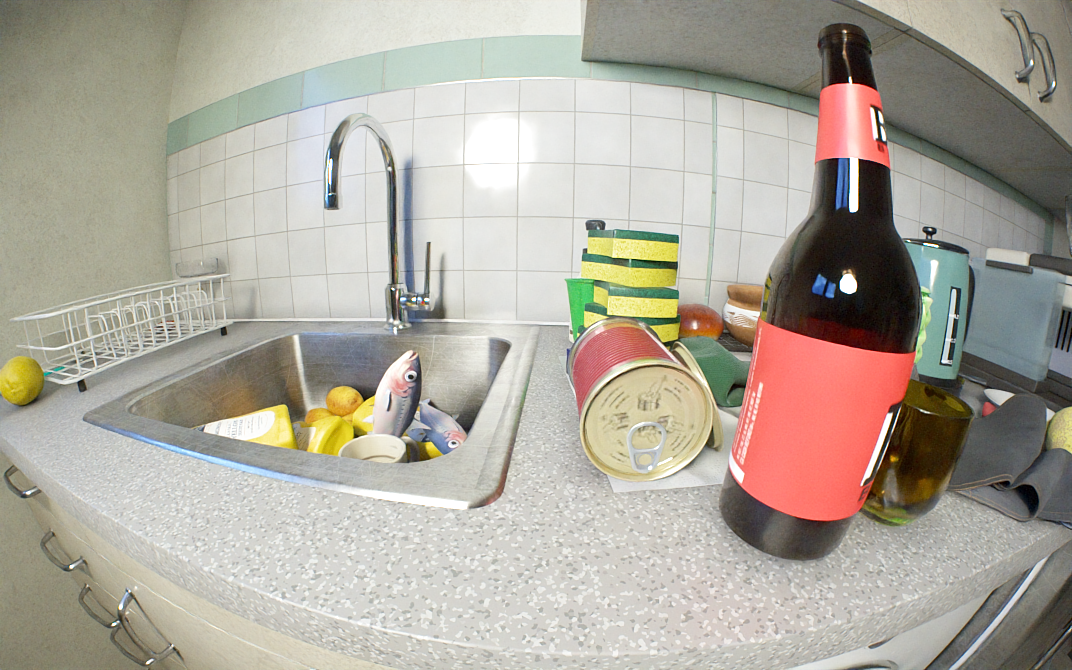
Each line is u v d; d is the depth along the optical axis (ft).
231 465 0.745
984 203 1.645
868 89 0.342
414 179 2.108
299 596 0.450
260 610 0.460
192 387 1.352
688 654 0.397
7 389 0.692
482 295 2.300
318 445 1.369
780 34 1.161
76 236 1.448
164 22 1.522
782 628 0.395
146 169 1.952
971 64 0.674
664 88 1.822
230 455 0.772
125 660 1.418
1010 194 1.554
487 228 2.173
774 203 1.963
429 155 2.057
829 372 0.426
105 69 1.217
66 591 1.143
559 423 1.066
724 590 0.485
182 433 0.845
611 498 0.737
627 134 1.936
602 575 0.541
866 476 0.437
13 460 0.580
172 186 2.180
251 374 1.767
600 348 0.887
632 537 0.624
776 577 0.491
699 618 0.442
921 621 0.386
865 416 0.408
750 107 1.792
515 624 0.452
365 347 2.062
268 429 1.256
